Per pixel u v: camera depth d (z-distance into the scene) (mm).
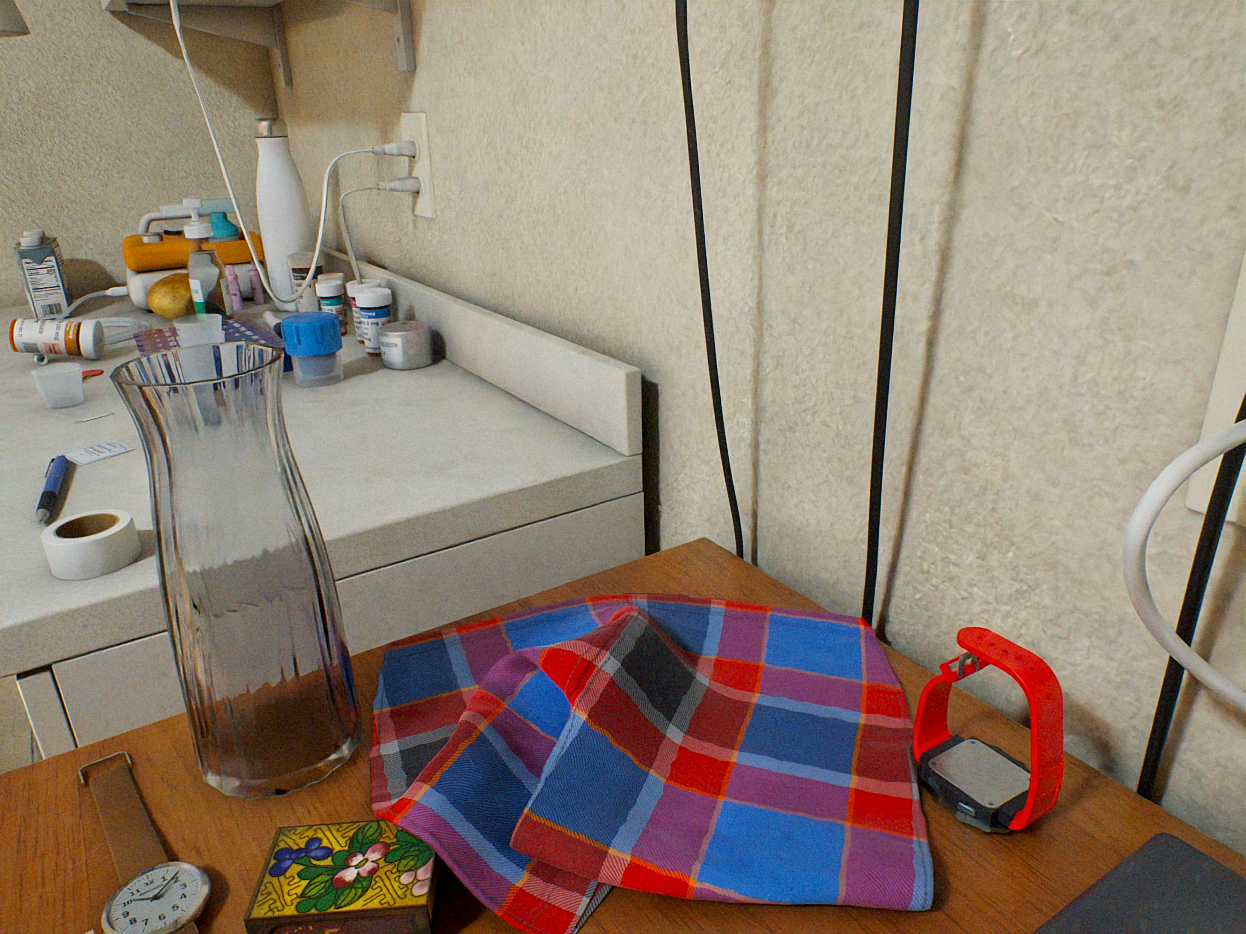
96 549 534
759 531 632
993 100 407
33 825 405
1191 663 327
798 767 421
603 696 428
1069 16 370
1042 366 417
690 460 685
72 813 411
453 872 350
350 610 606
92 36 1320
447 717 464
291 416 816
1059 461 421
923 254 459
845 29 468
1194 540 377
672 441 701
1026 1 384
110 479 686
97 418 828
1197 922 291
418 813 366
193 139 1432
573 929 342
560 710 454
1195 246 350
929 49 429
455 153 922
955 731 445
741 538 620
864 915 347
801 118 509
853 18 462
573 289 778
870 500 487
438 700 477
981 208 425
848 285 508
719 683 481
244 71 1441
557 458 699
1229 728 383
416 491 646
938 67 427
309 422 799
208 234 1125
